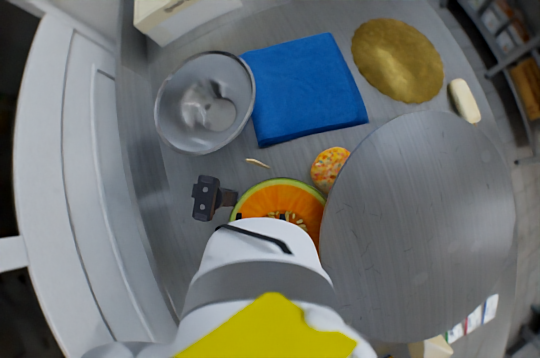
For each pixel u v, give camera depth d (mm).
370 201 212
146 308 382
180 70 314
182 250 368
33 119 227
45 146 252
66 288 223
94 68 402
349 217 217
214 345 51
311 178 344
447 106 290
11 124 738
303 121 340
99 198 372
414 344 259
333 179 318
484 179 178
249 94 328
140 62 392
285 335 52
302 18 348
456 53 278
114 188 423
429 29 290
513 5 510
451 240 188
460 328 265
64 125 310
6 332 1162
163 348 63
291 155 351
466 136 185
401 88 308
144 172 336
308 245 126
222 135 360
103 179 396
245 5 374
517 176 870
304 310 62
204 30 393
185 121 362
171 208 381
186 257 371
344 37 332
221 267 85
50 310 177
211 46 387
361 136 328
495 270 166
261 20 366
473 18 754
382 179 210
